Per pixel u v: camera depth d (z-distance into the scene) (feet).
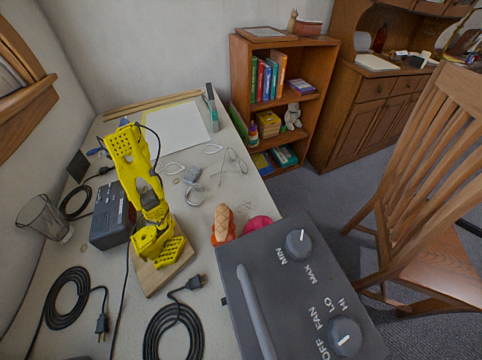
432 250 2.018
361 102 3.525
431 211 1.396
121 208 1.292
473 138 1.045
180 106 2.748
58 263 1.172
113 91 2.777
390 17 3.718
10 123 1.158
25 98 1.254
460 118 1.147
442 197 1.261
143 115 2.623
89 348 0.857
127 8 2.133
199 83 3.350
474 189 0.946
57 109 1.833
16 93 1.317
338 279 0.566
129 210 1.336
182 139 2.175
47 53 1.715
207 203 1.576
